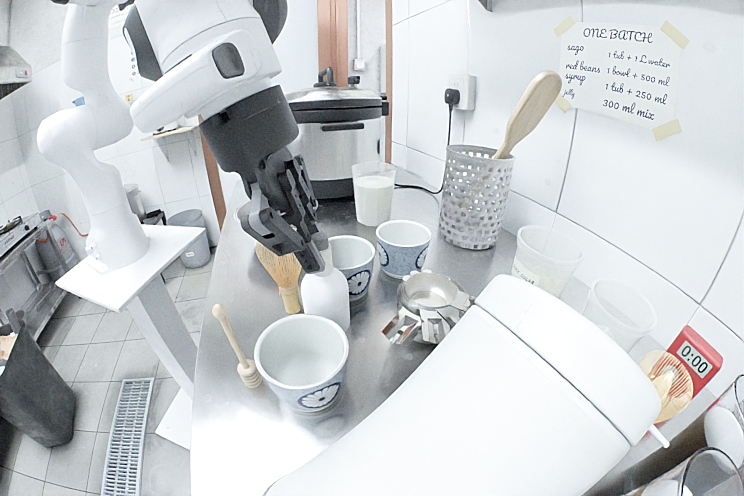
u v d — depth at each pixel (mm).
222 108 166
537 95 286
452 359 92
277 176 212
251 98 166
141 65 165
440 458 68
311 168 637
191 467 157
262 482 158
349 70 1840
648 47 173
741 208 104
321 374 254
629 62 212
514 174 501
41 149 282
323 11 1432
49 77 959
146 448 674
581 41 272
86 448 559
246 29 143
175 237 627
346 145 621
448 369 90
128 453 661
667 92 173
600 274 339
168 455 679
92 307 1333
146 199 1726
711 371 101
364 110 604
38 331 857
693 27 96
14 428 407
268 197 199
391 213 620
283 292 323
